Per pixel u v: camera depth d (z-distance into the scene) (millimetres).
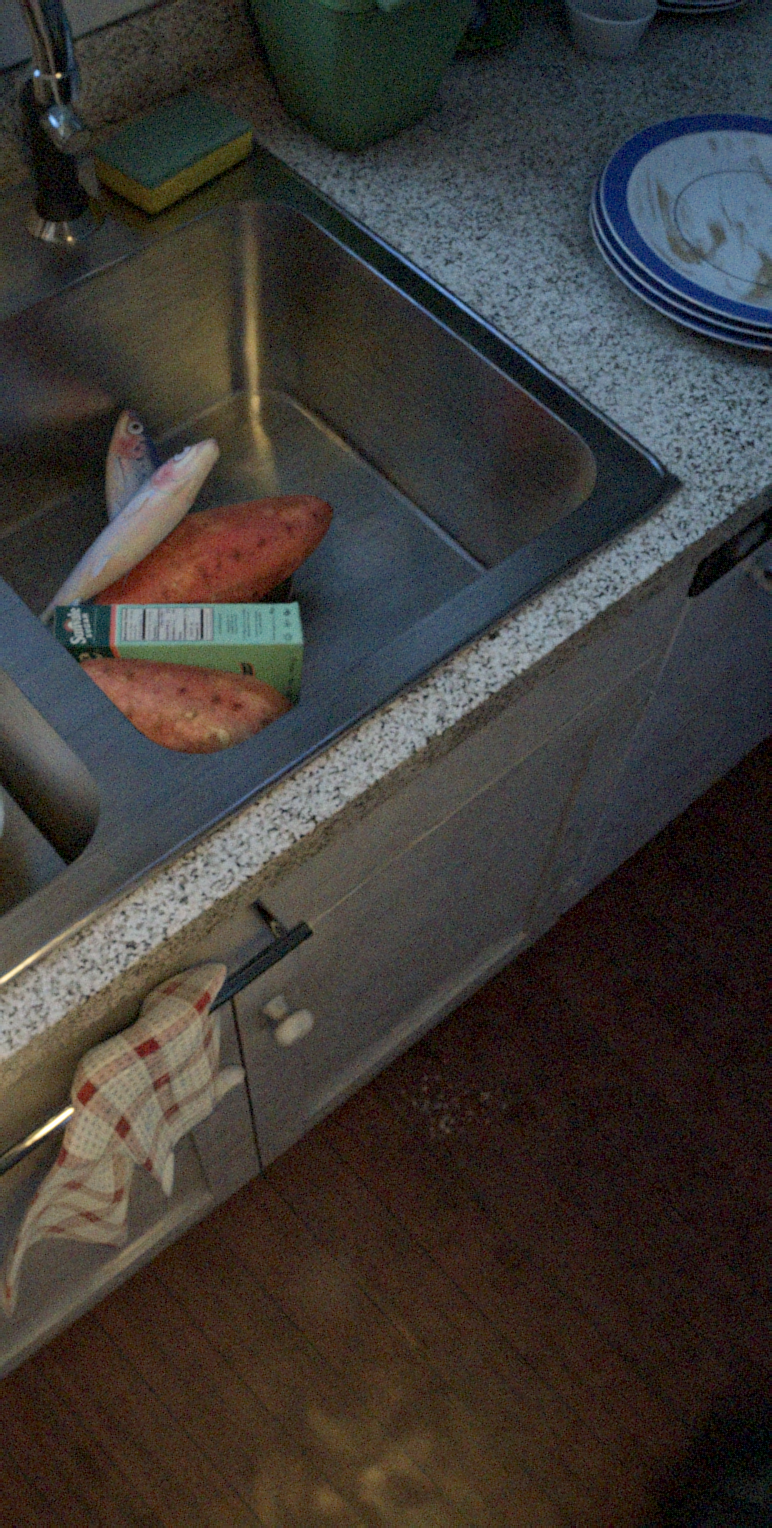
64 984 732
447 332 989
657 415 961
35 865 977
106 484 1094
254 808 791
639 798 1475
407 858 1034
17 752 926
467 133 1109
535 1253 1548
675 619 1087
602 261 1038
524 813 1212
